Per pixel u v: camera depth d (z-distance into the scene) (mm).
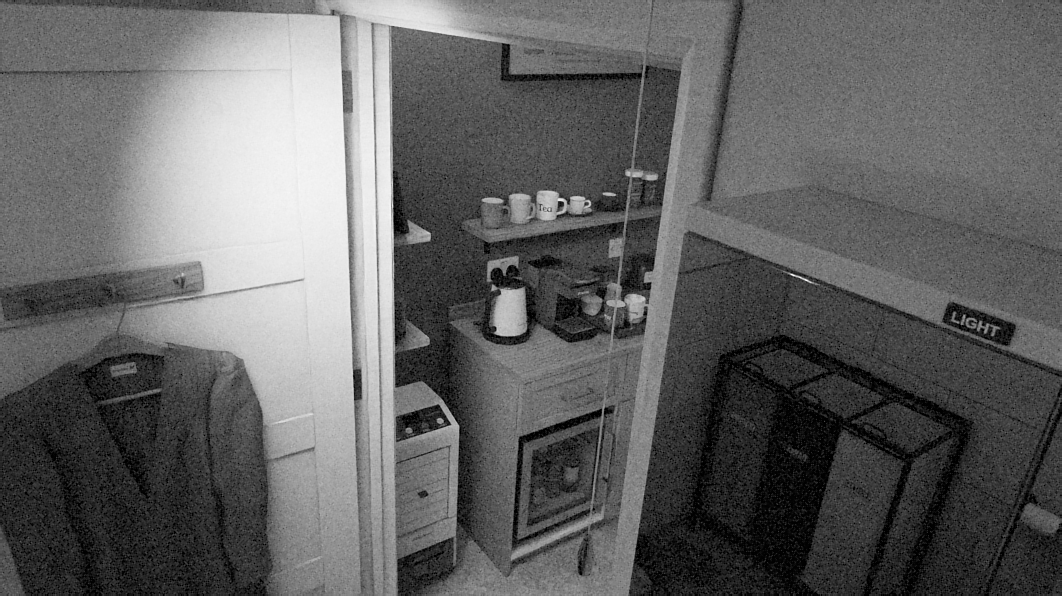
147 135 1348
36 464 1375
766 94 692
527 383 2458
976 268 470
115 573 1542
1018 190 532
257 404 1603
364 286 1763
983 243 524
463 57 2455
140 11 1265
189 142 1393
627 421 2857
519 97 2640
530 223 2699
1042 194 520
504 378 2534
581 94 2797
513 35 1006
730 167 743
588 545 827
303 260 1604
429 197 2573
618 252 3216
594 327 2728
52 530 1440
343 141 1559
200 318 1527
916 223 564
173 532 1595
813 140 661
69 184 1304
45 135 1257
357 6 1379
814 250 493
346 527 1946
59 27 1208
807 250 497
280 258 1572
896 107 594
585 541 827
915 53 574
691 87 742
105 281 1376
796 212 574
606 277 3077
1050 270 475
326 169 1560
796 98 667
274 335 1637
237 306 1564
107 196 1346
